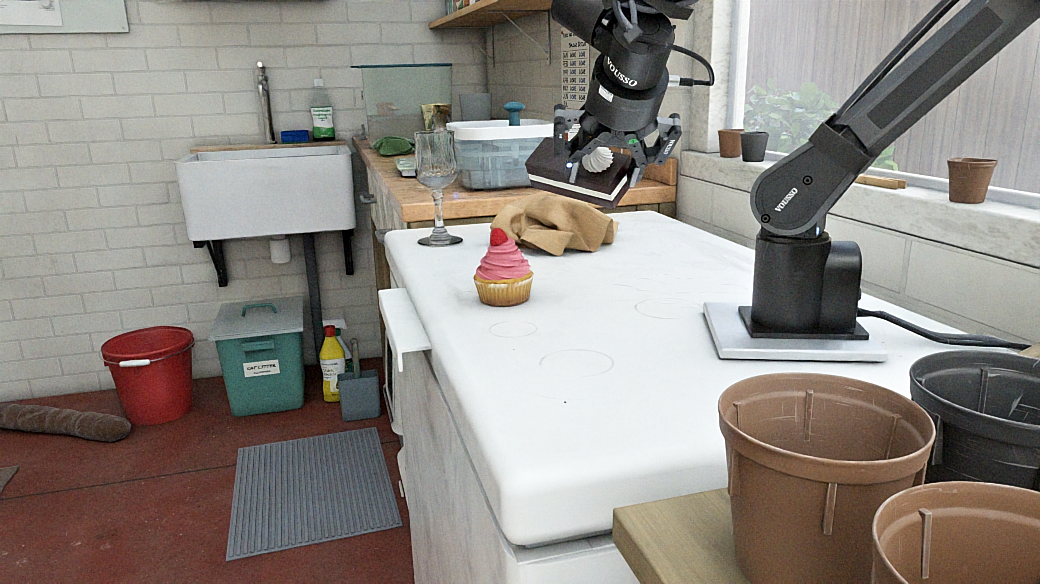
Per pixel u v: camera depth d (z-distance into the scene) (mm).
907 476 300
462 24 2510
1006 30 529
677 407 551
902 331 694
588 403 562
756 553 336
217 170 2223
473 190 1398
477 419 549
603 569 496
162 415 2459
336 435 2341
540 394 580
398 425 2101
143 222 2631
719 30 1256
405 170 1595
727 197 1230
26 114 2447
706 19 1268
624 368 626
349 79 2686
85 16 2407
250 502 1983
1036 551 268
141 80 2510
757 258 668
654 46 665
